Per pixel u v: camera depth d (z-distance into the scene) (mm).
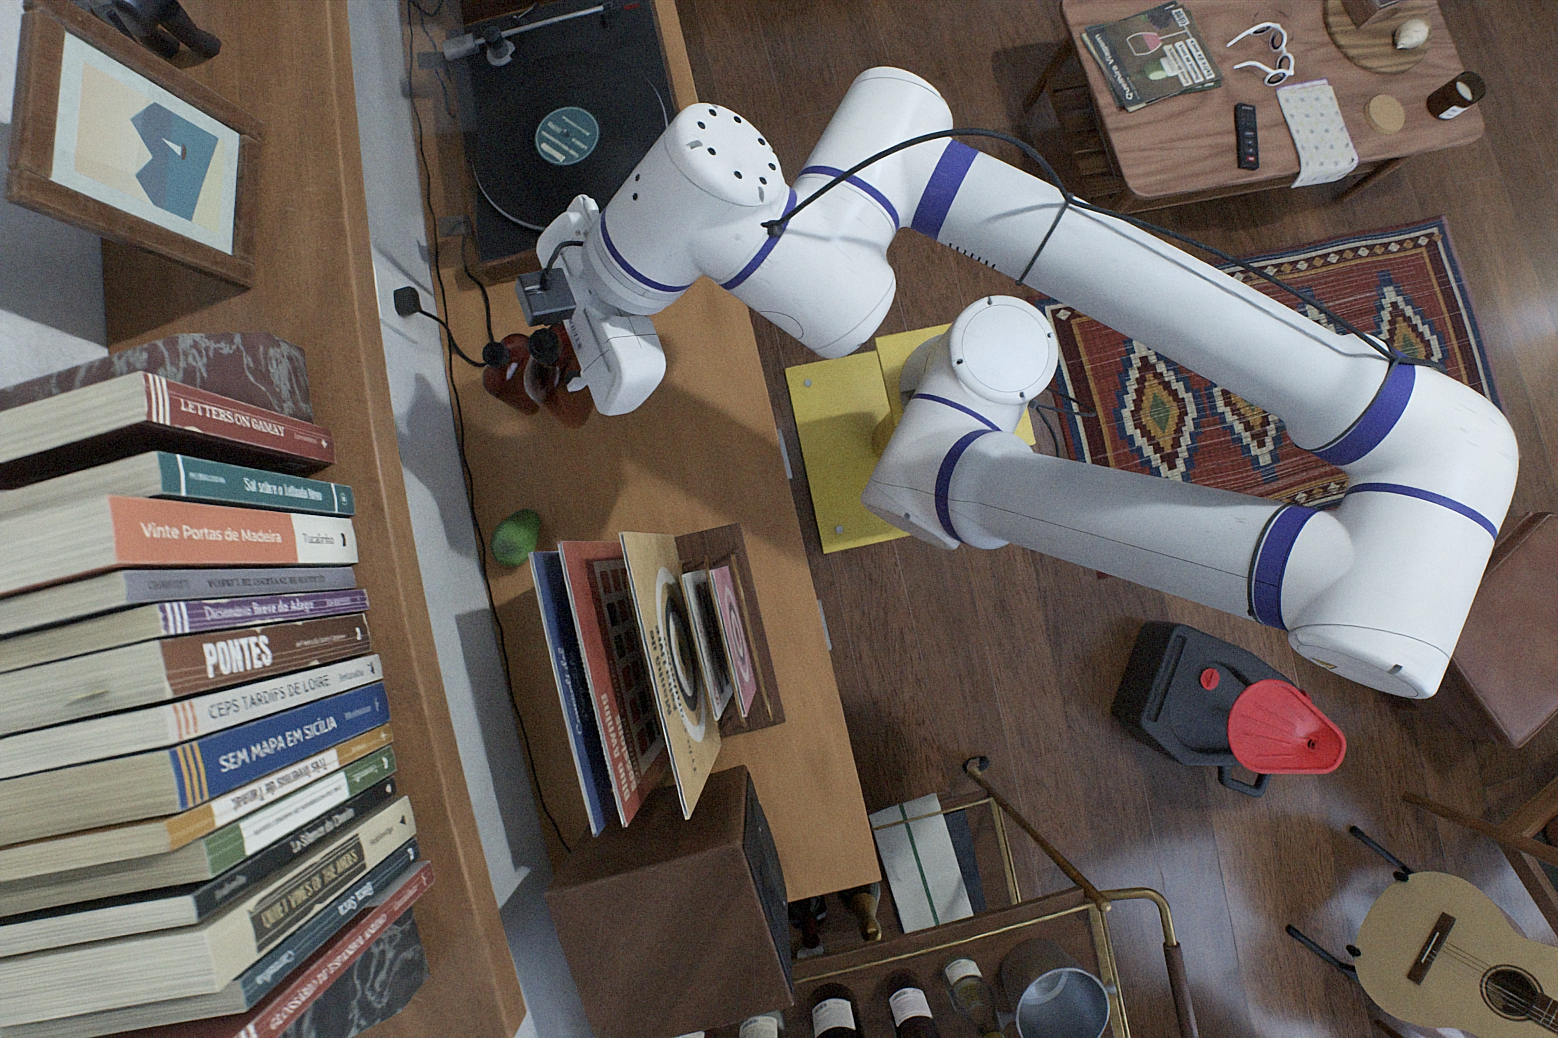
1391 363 566
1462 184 2033
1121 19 1631
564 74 1121
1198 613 1907
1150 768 1867
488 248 1117
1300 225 2017
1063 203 615
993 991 1081
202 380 359
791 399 1954
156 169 405
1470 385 1964
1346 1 1604
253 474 361
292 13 499
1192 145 1598
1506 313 1991
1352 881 1829
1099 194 1858
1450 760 1861
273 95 492
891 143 626
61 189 345
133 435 314
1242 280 1994
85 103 362
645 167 579
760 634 1121
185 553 303
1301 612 606
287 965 297
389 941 399
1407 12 1619
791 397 1954
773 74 2060
